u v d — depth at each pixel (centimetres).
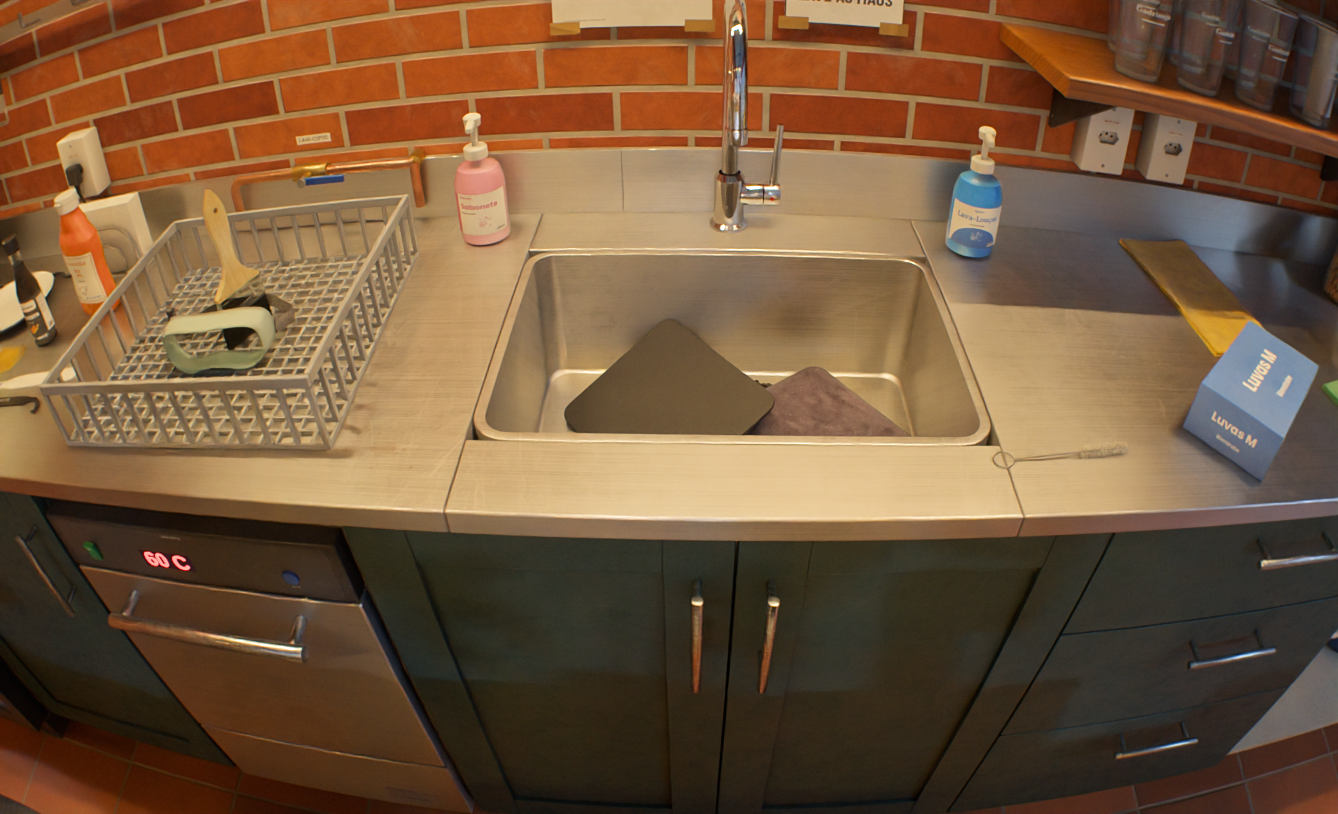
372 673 97.9
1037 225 117.2
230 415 77.9
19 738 133.1
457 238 114.7
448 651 93.8
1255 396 76.1
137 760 136.2
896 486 76.8
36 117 105.1
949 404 95.4
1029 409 85.1
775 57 104.7
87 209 105.8
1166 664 95.8
